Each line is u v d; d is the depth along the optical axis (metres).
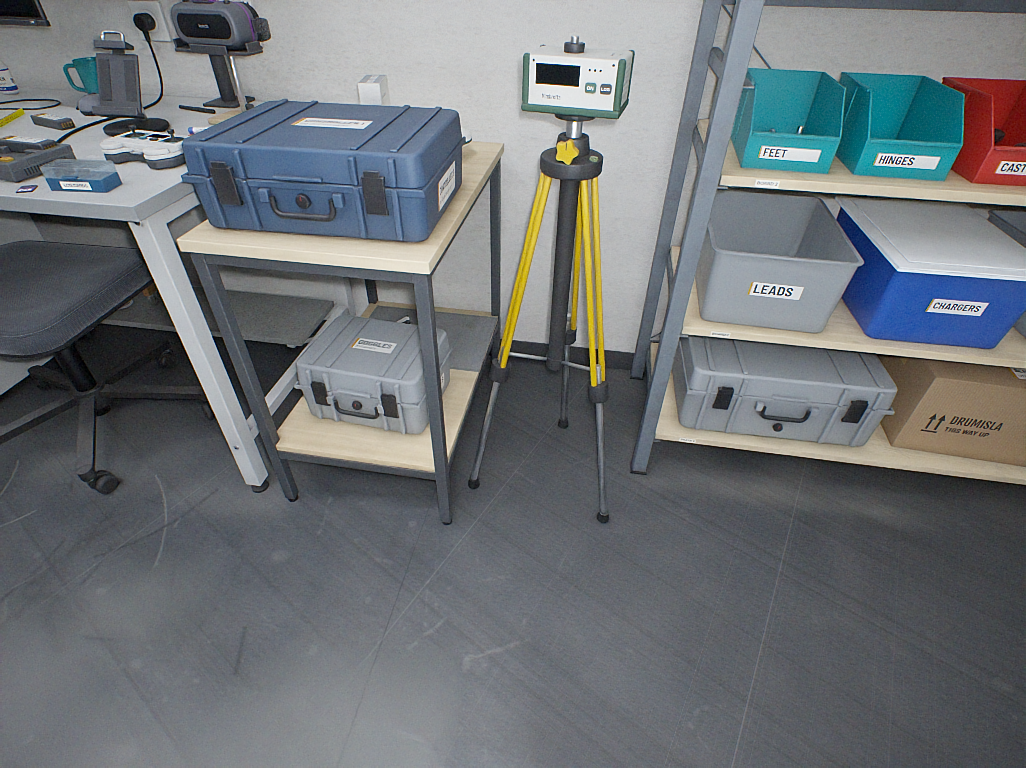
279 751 0.934
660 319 1.655
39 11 1.124
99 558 1.220
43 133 1.170
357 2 1.266
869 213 1.205
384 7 1.263
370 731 0.960
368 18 1.283
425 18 1.263
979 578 1.211
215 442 1.507
